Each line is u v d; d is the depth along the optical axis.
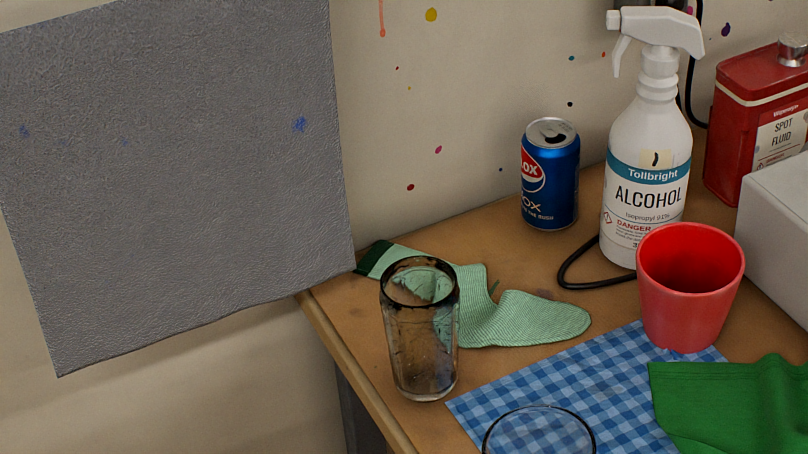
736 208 1.330
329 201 1.144
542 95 1.319
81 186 1.003
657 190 1.186
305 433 1.455
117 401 1.286
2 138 0.944
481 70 1.259
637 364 1.152
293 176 1.104
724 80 1.261
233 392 1.359
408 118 1.250
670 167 1.172
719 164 1.323
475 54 1.243
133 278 1.084
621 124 1.182
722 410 1.095
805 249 1.108
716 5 1.365
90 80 0.953
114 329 1.106
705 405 1.101
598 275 1.258
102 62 0.948
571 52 1.303
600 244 1.279
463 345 1.186
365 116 1.223
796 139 1.308
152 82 0.982
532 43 1.270
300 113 1.069
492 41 1.244
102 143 0.991
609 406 1.113
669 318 1.119
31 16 0.997
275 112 1.054
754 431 1.072
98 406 1.278
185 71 0.991
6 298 1.145
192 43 0.977
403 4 1.166
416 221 1.339
